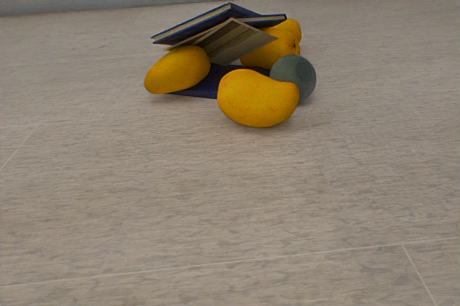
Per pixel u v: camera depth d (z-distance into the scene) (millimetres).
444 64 707
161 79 582
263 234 356
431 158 450
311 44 847
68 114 596
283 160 460
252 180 429
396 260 323
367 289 300
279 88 493
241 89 498
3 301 306
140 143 510
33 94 672
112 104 621
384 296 294
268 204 392
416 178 418
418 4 1134
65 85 702
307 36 902
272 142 497
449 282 302
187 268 326
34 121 581
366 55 769
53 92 676
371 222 363
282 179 428
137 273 324
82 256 343
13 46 941
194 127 541
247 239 352
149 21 1102
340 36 890
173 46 636
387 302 290
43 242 360
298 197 400
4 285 319
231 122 549
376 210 377
